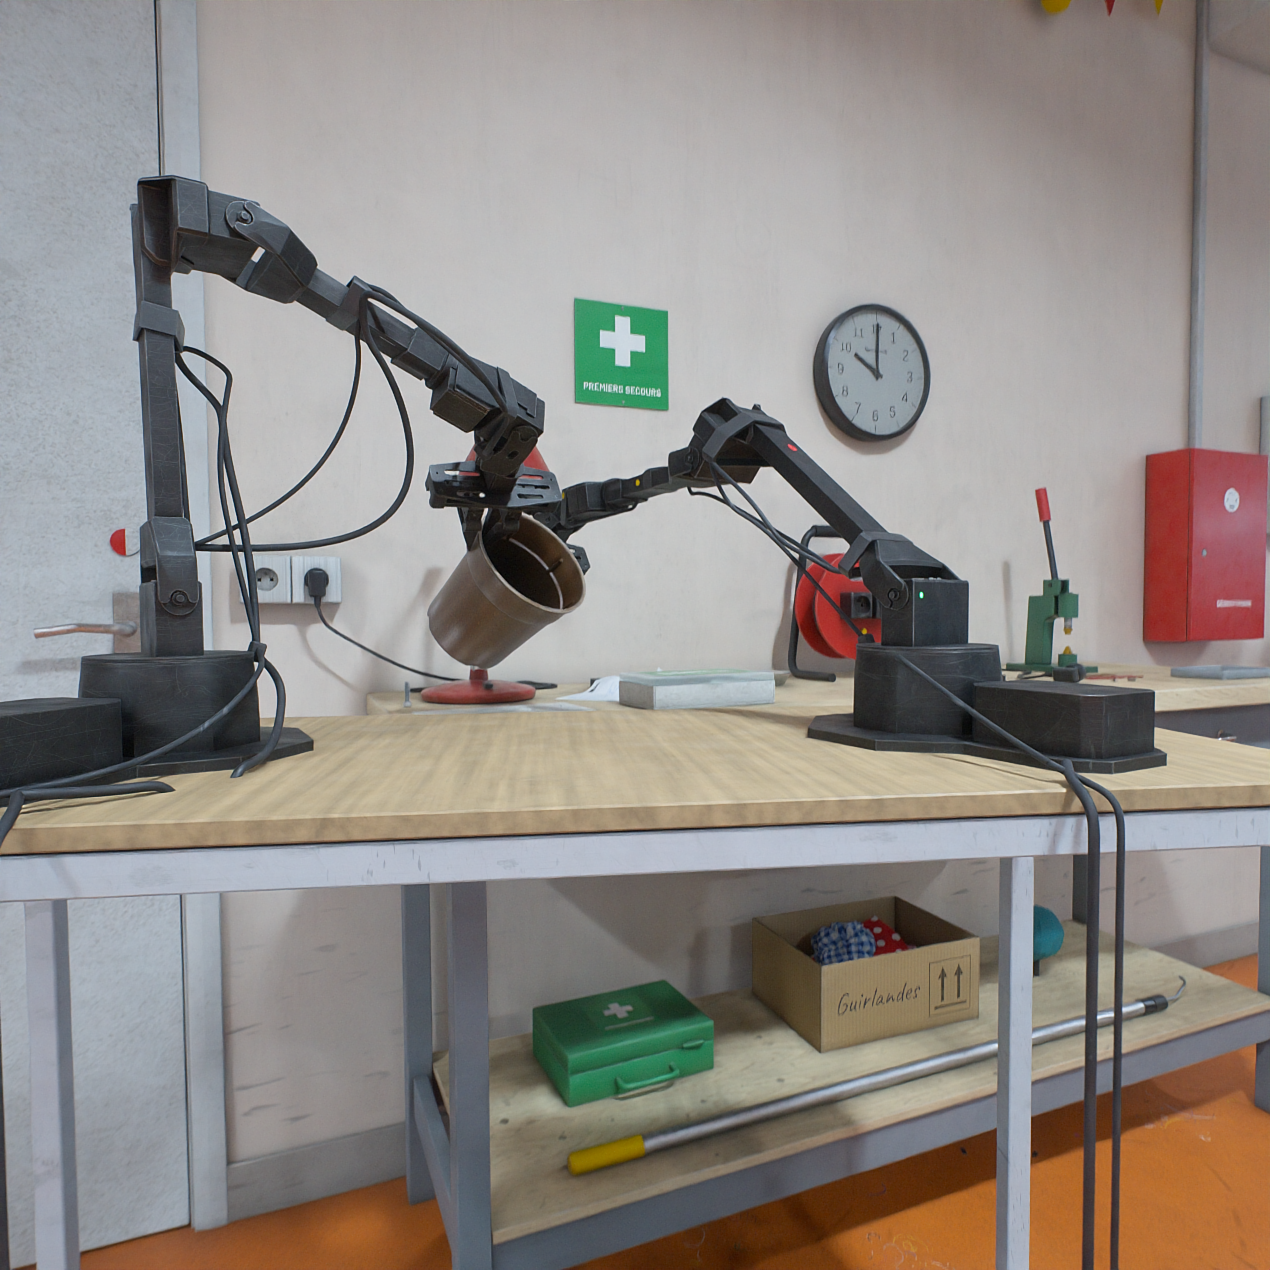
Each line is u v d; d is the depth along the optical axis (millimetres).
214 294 1418
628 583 1728
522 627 1057
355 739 772
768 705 1291
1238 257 2433
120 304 1367
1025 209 2111
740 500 1823
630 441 1719
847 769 616
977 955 1657
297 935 1503
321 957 1520
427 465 1563
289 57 1450
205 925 1432
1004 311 2096
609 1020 1488
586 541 1689
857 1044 1562
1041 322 2145
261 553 1459
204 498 1410
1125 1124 1725
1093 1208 527
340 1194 1535
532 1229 1121
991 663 728
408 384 1545
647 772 609
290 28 1449
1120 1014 525
